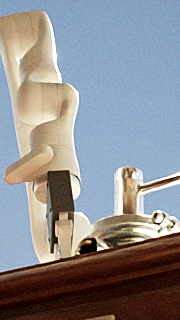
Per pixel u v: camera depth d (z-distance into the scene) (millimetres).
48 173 1110
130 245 870
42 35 1444
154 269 839
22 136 1472
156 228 1124
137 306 810
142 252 840
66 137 1193
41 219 1464
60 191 1091
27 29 1491
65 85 1258
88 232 1154
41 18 1497
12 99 1495
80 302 875
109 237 1139
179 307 785
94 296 870
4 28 1492
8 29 1490
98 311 830
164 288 815
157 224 1115
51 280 884
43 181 1137
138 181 1214
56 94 1242
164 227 1132
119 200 1195
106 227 1124
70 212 1075
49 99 1238
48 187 1110
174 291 800
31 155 1115
